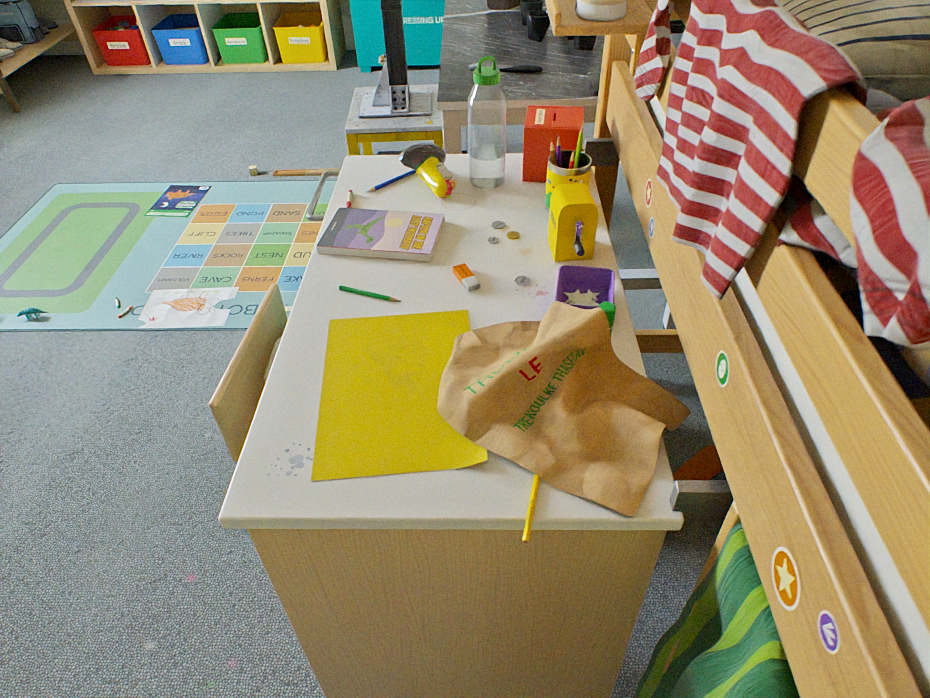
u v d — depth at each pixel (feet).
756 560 1.947
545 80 5.216
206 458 5.545
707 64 2.268
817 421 1.810
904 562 1.264
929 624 1.193
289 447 2.593
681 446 5.525
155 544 4.940
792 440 1.815
